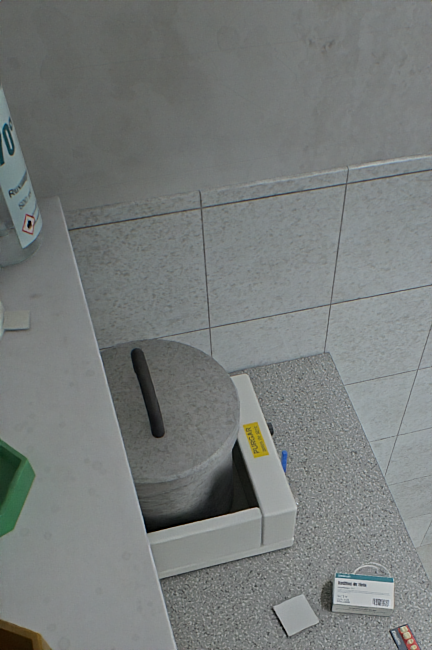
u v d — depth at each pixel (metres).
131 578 0.440
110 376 0.844
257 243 0.954
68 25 0.677
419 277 1.099
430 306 1.165
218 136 0.816
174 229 0.898
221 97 0.778
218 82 0.763
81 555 0.445
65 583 0.436
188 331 1.058
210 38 0.723
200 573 1.000
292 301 1.066
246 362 1.155
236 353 1.130
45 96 0.725
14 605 0.429
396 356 1.255
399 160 0.906
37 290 0.540
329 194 0.919
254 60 0.754
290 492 0.930
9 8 0.651
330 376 1.163
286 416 1.124
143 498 0.851
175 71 0.741
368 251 1.023
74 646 0.419
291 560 1.014
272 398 1.139
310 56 0.767
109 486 0.468
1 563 0.441
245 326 1.083
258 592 0.991
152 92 0.752
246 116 0.805
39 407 0.493
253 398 0.991
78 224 0.853
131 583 0.438
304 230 0.957
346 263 1.031
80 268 0.908
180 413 0.823
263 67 0.763
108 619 0.427
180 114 0.781
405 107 0.851
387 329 1.184
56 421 0.489
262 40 0.739
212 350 1.108
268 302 1.053
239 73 0.761
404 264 1.066
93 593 0.434
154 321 1.022
